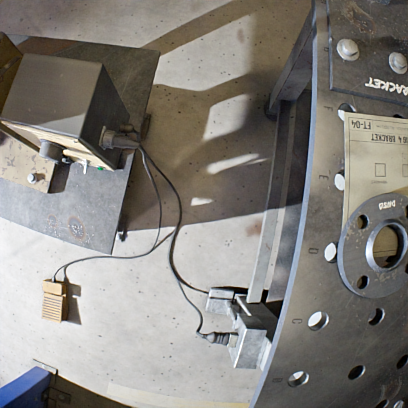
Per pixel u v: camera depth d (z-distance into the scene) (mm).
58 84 499
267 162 1268
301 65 919
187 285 1106
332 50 459
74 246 1180
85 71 505
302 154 1071
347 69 446
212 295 1047
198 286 1102
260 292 912
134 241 1182
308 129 1103
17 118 482
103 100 538
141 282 1118
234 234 1171
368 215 359
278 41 1472
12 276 1129
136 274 1131
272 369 304
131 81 827
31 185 724
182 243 1171
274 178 1054
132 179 1275
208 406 871
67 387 916
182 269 1132
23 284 1116
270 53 1450
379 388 253
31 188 736
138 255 1155
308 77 972
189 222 1200
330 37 470
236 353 551
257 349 534
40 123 476
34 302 1085
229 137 1317
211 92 1394
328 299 338
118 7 1596
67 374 947
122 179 736
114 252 1168
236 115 1349
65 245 1182
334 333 316
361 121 426
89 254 1167
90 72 503
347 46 446
